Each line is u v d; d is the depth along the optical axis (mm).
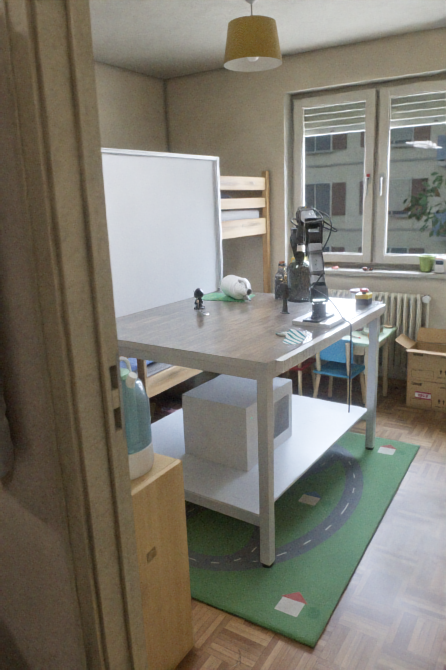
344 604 1838
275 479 2231
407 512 2363
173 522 1518
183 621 1619
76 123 919
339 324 2306
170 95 4397
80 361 986
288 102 3961
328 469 2757
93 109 948
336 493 2529
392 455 2873
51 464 1083
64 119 896
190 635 1663
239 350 1960
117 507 1100
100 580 1093
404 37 3374
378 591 1893
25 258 977
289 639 1698
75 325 966
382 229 3813
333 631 1723
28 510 1170
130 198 2602
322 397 3780
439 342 3559
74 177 928
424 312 3710
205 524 2323
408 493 2515
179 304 2899
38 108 864
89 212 951
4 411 1067
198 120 4312
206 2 2736
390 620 1758
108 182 2473
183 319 2520
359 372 3436
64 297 945
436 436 3099
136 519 1372
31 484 1140
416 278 3686
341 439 3089
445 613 1777
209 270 3215
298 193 4088
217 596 1884
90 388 1015
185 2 2725
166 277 2892
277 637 1708
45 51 849
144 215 2696
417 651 1631
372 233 3889
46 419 1057
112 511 1104
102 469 1066
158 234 2800
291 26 3167
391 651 1635
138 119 4183
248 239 4321
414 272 3661
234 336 2167
